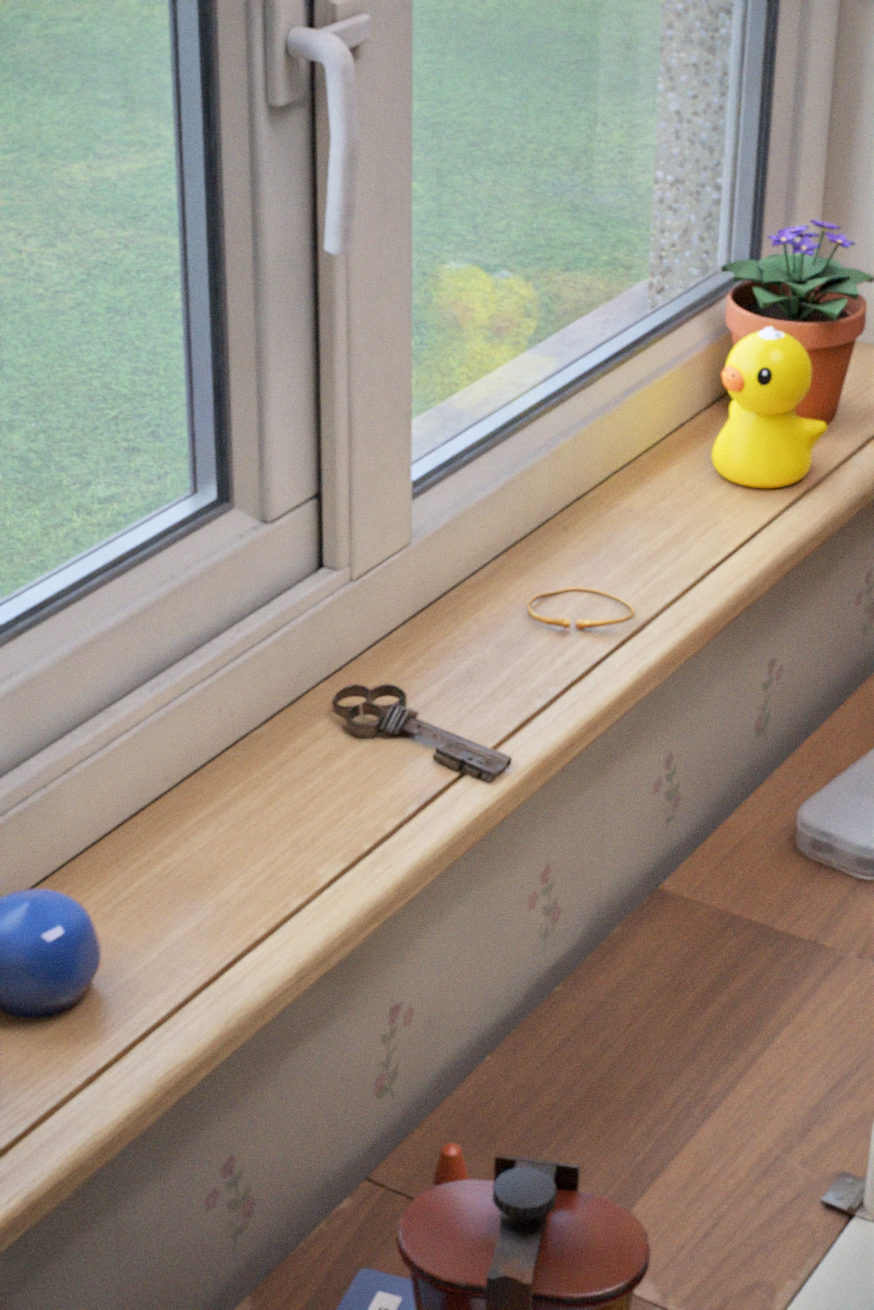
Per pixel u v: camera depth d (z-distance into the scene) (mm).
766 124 2030
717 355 2010
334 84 1403
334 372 1534
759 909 1757
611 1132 1541
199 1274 1403
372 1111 1535
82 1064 1260
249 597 1551
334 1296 1412
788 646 1939
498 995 1648
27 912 1284
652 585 1737
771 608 1886
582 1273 1242
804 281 1941
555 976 1721
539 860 1647
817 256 1985
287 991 1331
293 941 1356
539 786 1534
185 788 1495
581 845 1700
